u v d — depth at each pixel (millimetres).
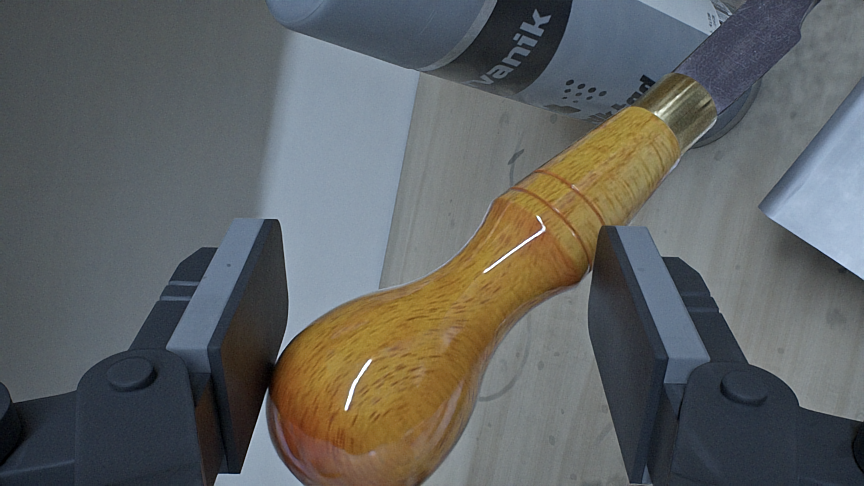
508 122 430
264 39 438
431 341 114
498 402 415
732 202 318
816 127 293
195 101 421
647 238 117
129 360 86
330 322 117
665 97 137
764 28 148
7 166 371
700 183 331
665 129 134
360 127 488
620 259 112
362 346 111
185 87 416
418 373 111
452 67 243
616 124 135
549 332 391
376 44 225
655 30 267
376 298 120
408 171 502
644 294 104
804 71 299
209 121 428
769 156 307
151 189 416
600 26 251
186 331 95
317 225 483
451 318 118
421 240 484
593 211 126
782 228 300
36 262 388
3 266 379
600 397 362
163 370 87
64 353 406
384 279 512
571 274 126
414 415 110
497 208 129
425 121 492
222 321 97
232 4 423
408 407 109
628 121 134
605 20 251
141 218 416
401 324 114
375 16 212
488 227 128
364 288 515
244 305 104
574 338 377
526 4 230
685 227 334
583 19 245
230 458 102
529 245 124
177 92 414
